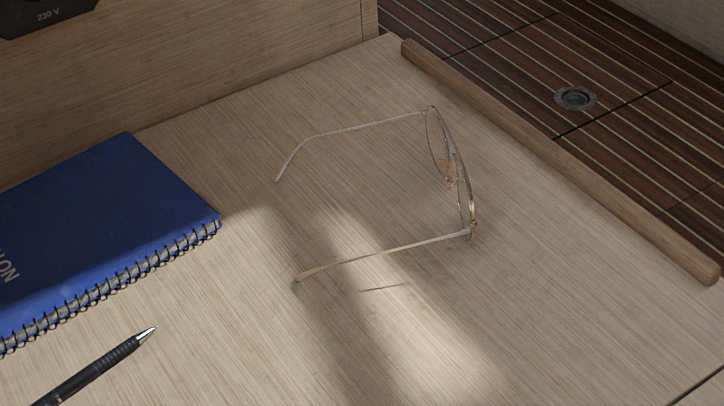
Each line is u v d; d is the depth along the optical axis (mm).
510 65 2179
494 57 2208
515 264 647
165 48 762
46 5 671
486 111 768
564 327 601
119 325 625
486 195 703
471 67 2181
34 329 620
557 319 607
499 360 585
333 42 860
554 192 701
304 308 628
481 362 584
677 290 619
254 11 791
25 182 729
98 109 759
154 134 786
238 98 818
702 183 1828
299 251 669
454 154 675
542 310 614
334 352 598
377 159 743
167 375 591
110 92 756
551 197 697
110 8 713
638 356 579
